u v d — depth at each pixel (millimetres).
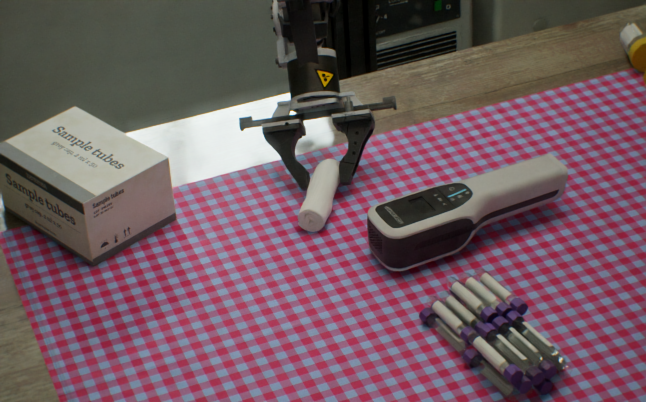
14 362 1543
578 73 1939
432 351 1518
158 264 1661
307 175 1735
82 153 1696
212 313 1587
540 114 1864
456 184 1647
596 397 1450
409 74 1961
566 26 2040
